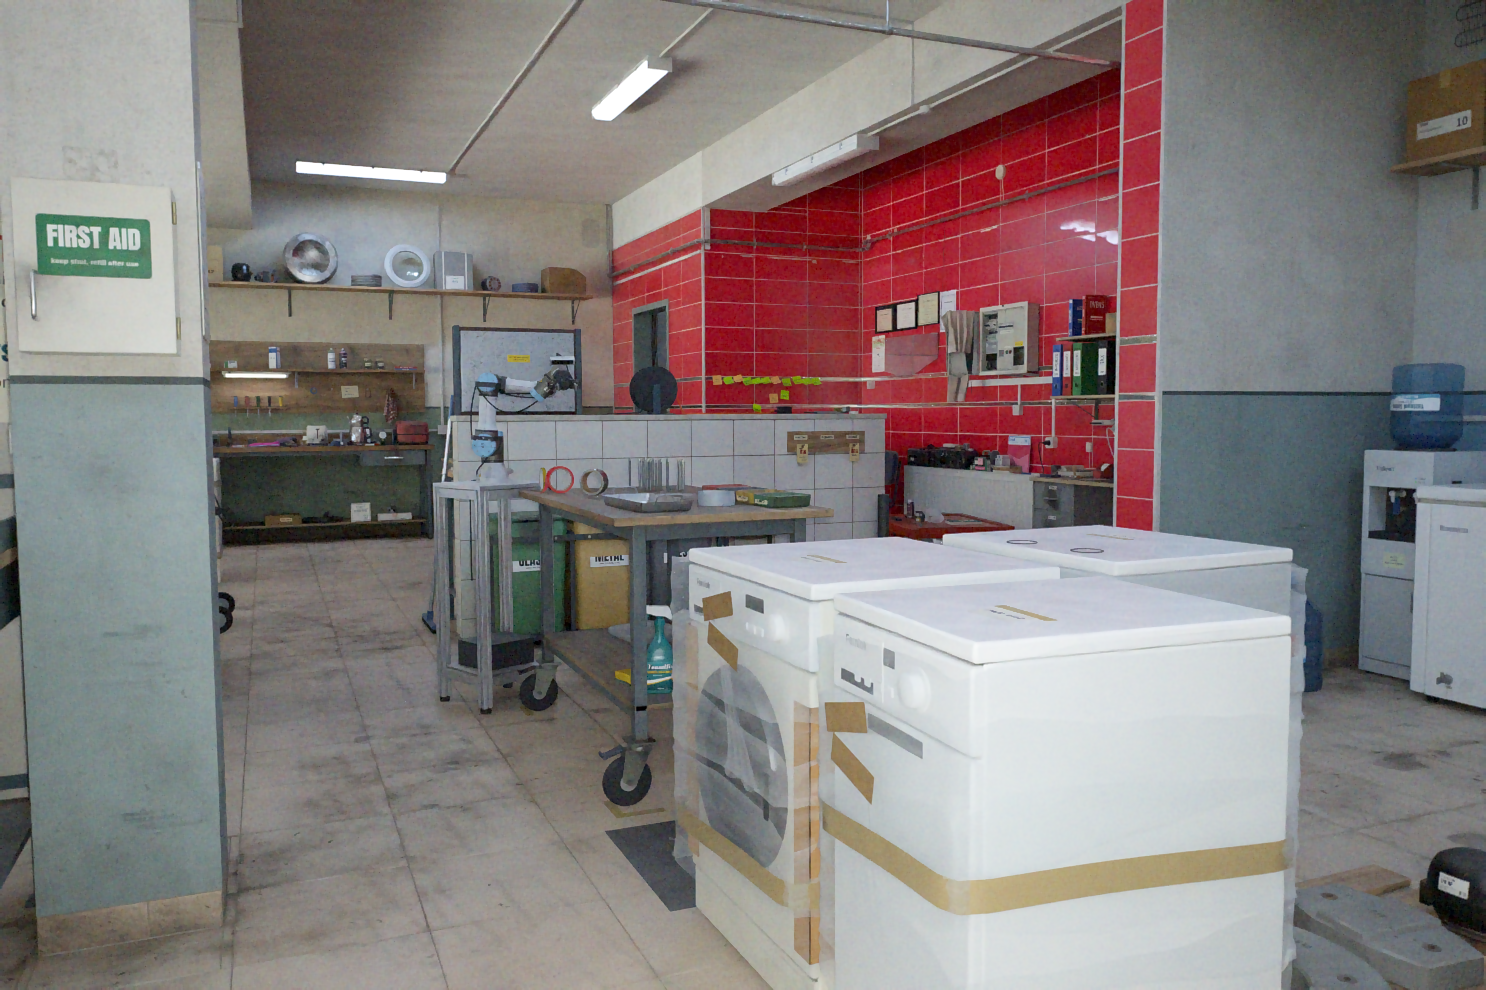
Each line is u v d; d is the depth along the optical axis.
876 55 6.523
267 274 10.056
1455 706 4.362
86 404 2.362
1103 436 7.034
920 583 2.062
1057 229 7.376
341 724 4.179
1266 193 4.711
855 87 6.762
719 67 6.945
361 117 8.071
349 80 7.179
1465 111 4.623
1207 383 4.648
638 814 3.222
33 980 2.290
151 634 2.437
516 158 9.383
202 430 2.452
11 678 3.215
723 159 8.708
